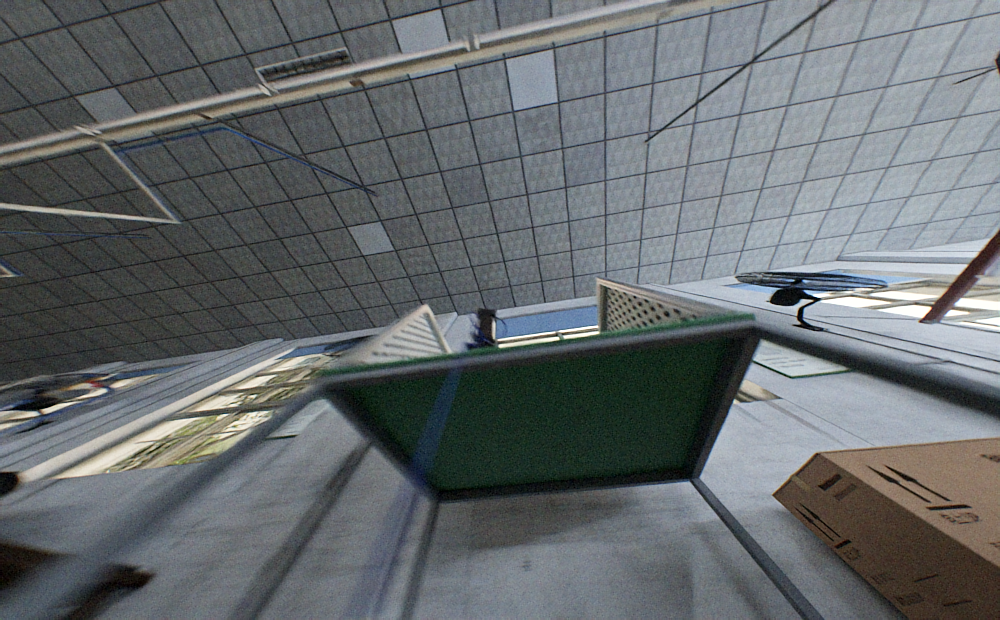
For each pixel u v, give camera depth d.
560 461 0.728
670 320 0.697
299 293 3.612
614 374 0.523
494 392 0.548
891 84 2.443
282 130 2.553
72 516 1.135
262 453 1.359
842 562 0.603
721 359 0.504
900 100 2.514
